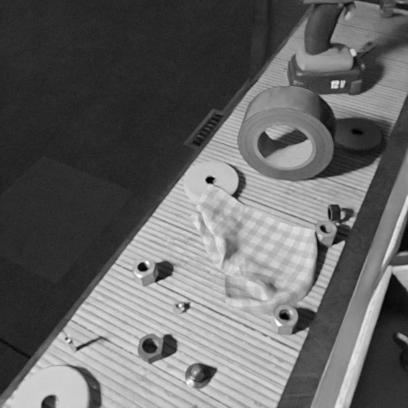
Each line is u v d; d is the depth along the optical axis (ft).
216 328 1.737
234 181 2.174
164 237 2.024
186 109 7.348
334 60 2.496
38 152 6.785
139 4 9.724
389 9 3.127
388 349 0.976
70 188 6.287
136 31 8.994
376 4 3.488
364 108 2.570
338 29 3.134
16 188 6.317
